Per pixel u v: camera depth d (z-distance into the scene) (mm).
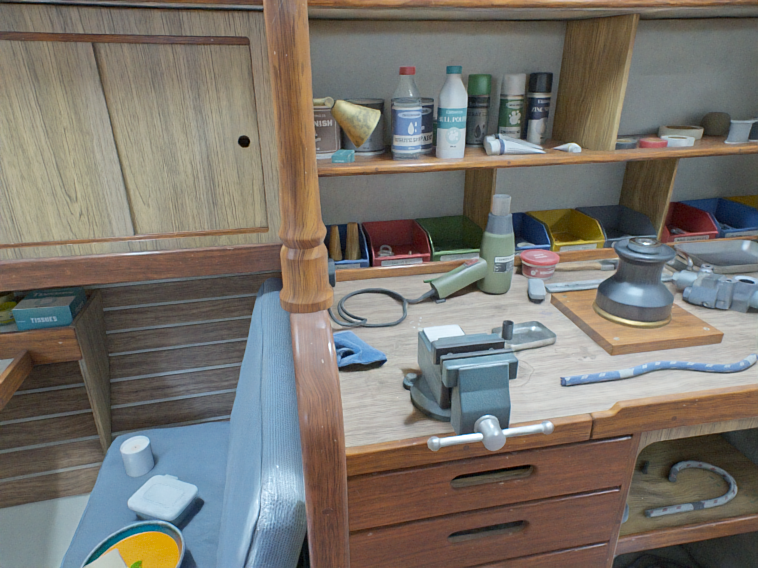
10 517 1356
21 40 897
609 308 997
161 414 1457
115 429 1430
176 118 1002
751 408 827
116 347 1457
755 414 834
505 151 1206
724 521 1033
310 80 486
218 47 969
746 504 1100
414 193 1436
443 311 1087
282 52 463
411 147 1143
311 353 506
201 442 1287
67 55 921
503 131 1315
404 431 745
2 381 1112
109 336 1451
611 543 916
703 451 1240
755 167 1628
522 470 815
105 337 1436
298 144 496
